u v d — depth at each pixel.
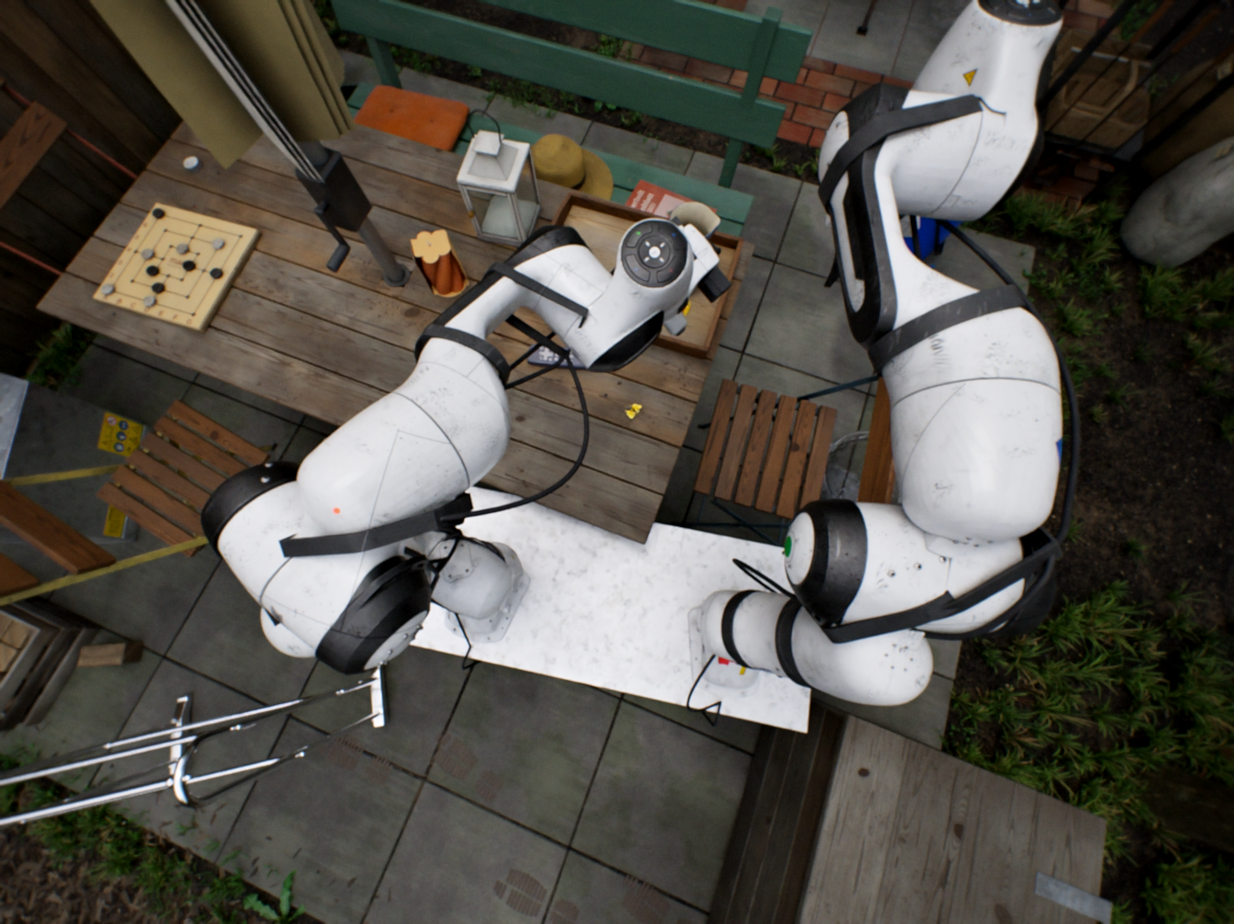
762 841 1.237
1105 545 1.681
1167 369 1.850
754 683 0.954
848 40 2.324
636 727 1.553
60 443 1.521
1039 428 0.327
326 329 1.118
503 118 2.240
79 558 1.019
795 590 0.436
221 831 1.498
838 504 0.419
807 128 2.191
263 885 1.458
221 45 0.568
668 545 1.089
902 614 0.393
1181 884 1.386
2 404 1.445
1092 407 1.779
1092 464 1.758
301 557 0.385
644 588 1.065
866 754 1.006
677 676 1.016
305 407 1.067
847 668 0.441
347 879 1.457
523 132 1.636
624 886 1.441
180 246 1.158
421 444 0.376
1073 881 0.941
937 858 0.956
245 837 1.492
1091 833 0.962
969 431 0.337
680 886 1.438
